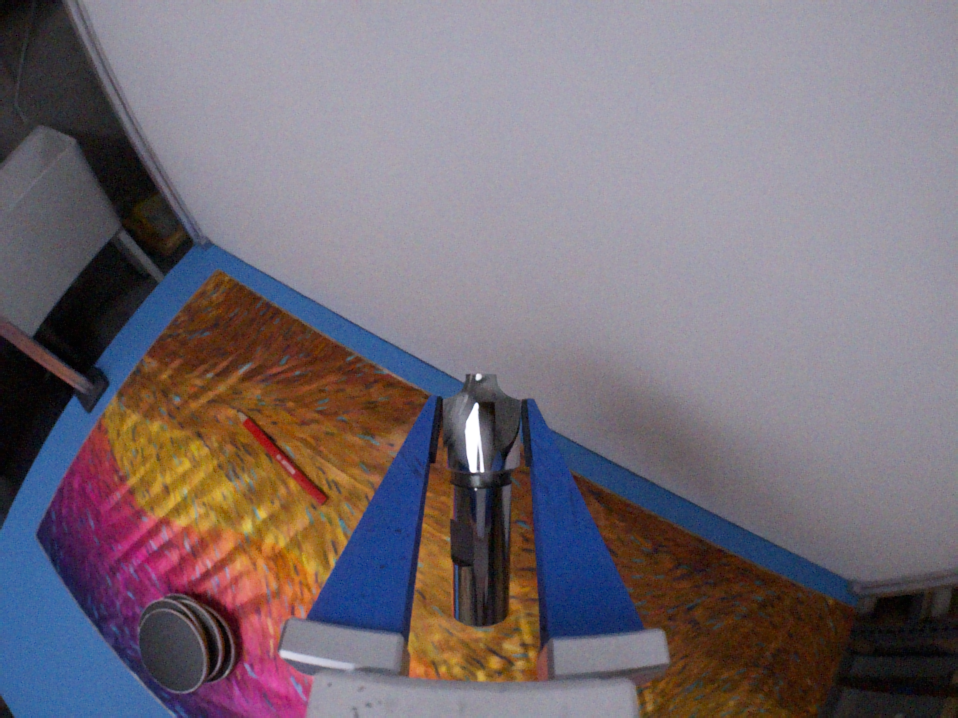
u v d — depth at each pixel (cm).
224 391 51.5
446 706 6.0
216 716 32.3
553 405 45.0
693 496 45.0
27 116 75.4
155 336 55.1
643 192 19.4
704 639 38.7
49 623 32.9
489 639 39.5
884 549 29.7
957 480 17.3
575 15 13.5
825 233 14.7
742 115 13.3
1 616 30.5
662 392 32.3
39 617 32.8
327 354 54.4
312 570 42.1
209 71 26.5
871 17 6.7
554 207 23.4
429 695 6.1
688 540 44.4
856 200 12.5
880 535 28.5
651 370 30.9
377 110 23.5
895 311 14.6
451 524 16.9
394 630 9.1
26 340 35.5
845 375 19.6
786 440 27.6
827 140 11.6
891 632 57.8
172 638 32.0
